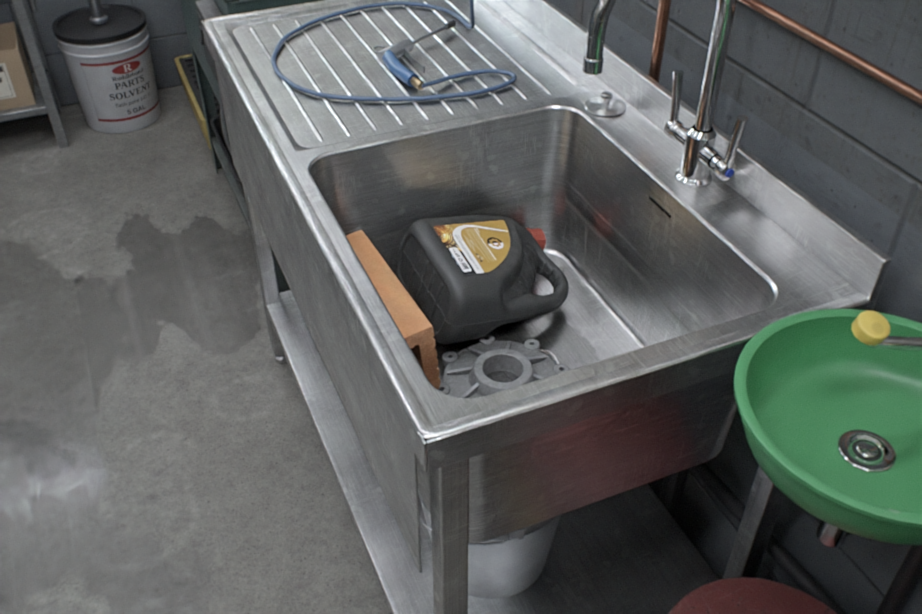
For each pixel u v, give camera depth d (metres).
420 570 1.160
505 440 0.986
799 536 1.511
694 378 1.059
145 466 2.072
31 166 3.088
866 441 0.973
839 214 1.236
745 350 0.979
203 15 1.953
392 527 1.700
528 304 1.441
